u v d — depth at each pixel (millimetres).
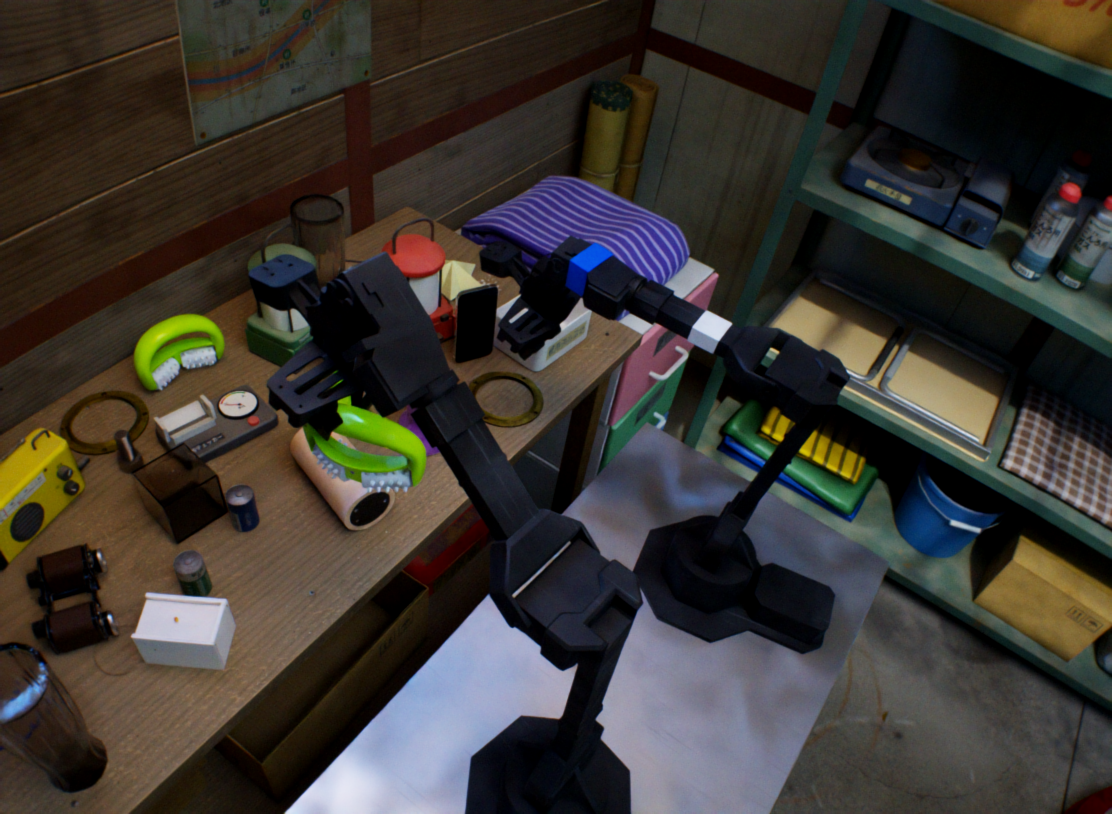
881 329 2000
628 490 1312
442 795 940
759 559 1249
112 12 903
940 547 2009
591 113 1939
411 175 1577
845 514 2081
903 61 1749
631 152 2067
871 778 1711
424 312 619
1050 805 1696
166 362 1167
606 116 1919
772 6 1857
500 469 646
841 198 1584
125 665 873
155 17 956
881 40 1708
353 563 1009
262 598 958
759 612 1140
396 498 1089
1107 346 1385
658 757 1007
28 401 1093
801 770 1709
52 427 1091
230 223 1252
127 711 836
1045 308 1425
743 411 2201
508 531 639
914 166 1590
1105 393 1870
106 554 967
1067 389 1931
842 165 1692
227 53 1075
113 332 1169
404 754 968
